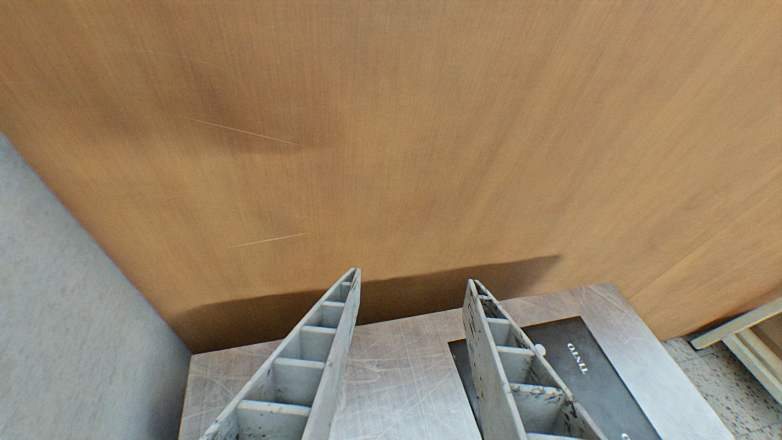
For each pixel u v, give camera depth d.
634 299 0.946
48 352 0.265
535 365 0.110
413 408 0.382
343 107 0.288
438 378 0.408
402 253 0.483
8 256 0.238
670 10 0.292
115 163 0.278
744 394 1.452
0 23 0.196
